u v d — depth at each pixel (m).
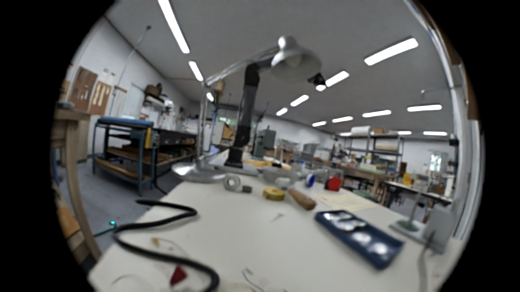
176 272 0.064
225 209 0.208
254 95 0.544
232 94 5.653
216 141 7.815
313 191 0.436
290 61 0.300
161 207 0.150
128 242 0.063
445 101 0.896
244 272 0.091
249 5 1.146
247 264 0.102
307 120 7.780
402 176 4.607
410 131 3.635
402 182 4.262
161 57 2.424
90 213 0.367
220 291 0.064
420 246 0.086
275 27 1.640
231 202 0.241
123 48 1.125
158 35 1.475
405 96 2.030
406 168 4.426
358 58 1.791
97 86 0.886
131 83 2.133
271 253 0.125
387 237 0.136
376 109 3.541
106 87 1.212
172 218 0.126
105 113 1.479
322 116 6.295
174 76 3.833
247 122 0.550
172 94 4.940
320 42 1.774
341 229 0.174
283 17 1.365
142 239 0.079
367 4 0.536
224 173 0.381
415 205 0.153
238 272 0.089
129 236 0.070
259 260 0.111
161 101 4.106
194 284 0.062
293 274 0.095
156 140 1.406
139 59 1.983
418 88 1.432
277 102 5.823
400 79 1.630
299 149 9.081
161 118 4.565
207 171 0.348
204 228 0.143
